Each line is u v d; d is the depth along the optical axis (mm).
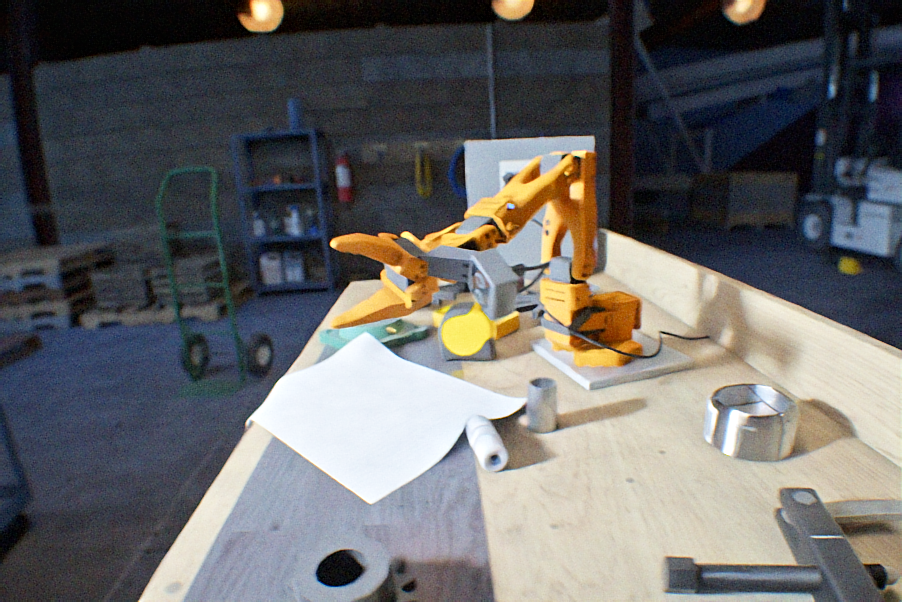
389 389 594
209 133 4771
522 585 309
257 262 5135
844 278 4535
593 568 319
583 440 470
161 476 1974
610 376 576
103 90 4569
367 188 5026
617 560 324
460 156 4992
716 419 434
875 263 5091
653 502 378
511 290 400
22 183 4718
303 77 4711
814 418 478
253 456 466
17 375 3077
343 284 5229
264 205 4995
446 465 440
